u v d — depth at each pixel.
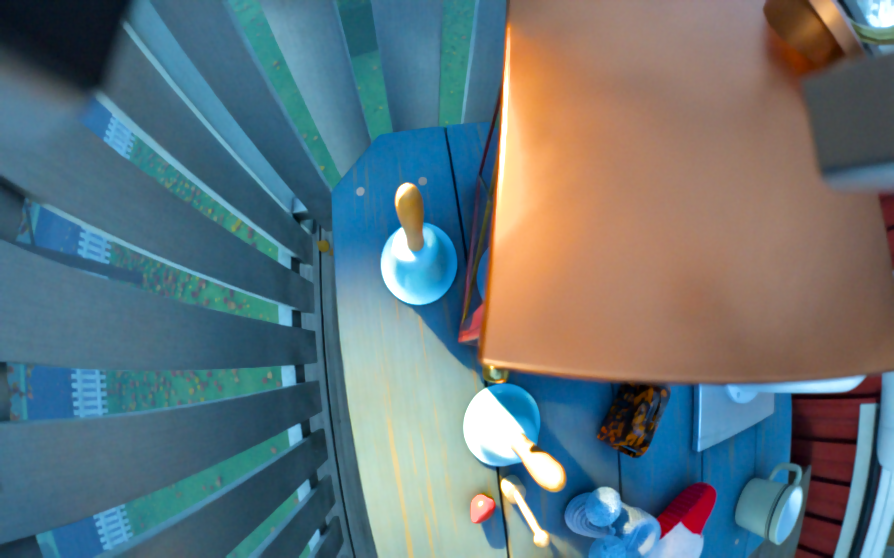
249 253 0.583
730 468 0.276
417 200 0.177
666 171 0.052
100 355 0.194
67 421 0.129
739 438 0.285
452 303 0.312
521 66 0.076
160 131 0.304
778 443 0.280
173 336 0.331
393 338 0.303
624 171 0.057
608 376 0.051
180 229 0.364
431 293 0.304
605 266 0.055
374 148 0.343
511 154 0.071
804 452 0.584
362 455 0.278
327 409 0.950
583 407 0.294
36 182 0.108
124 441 0.201
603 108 0.062
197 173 0.405
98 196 0.201
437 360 0.300
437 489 0.274
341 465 0.914
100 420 0.174
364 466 0.276
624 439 0.243
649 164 0.055
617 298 0.053
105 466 0.161
